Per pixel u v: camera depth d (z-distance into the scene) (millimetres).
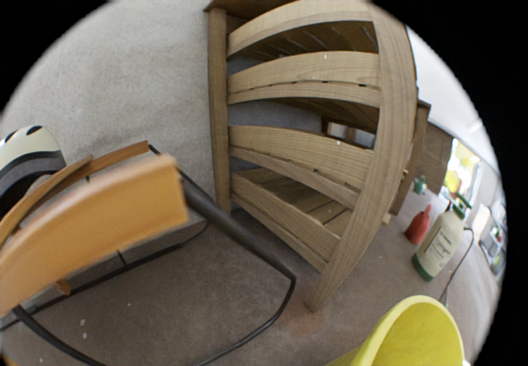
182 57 235
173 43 182
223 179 549
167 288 411
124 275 433
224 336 316
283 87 214
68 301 305
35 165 62
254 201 498
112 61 127
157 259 494
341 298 370
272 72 214
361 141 1092
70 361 153
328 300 372
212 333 321
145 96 272
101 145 281
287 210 384
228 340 308
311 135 238
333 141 207
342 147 199
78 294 340
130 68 181
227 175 548
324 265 325
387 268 426
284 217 404
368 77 87
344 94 136
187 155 468
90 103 179
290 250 524
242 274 454
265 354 280
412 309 99
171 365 249
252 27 141
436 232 277
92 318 292
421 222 421
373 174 138
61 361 131
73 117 166
